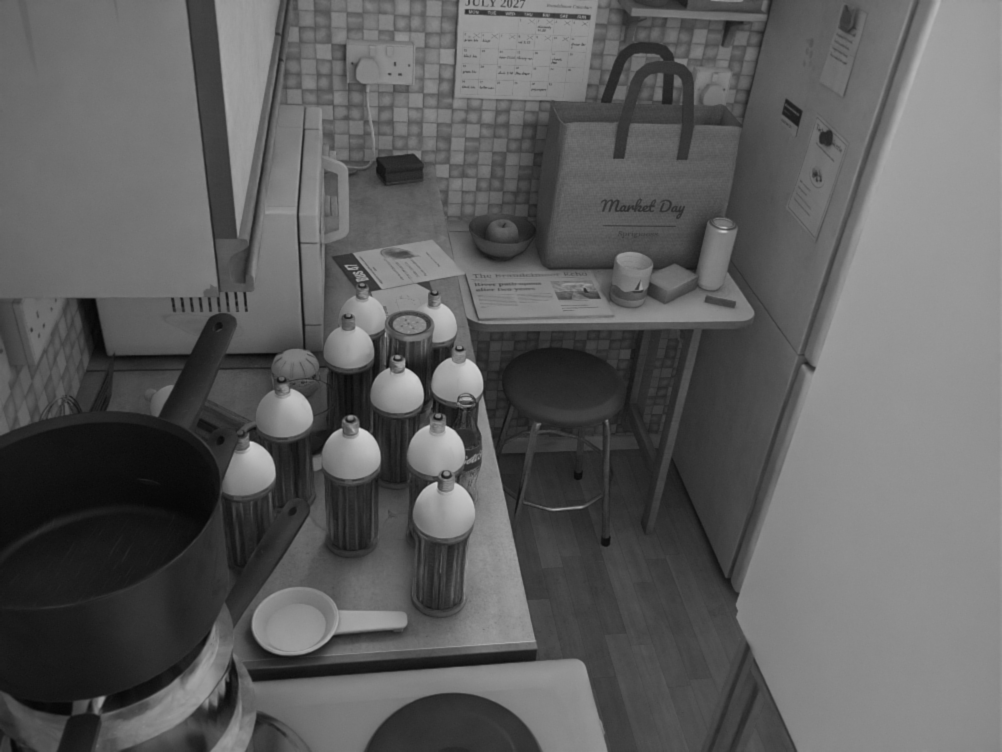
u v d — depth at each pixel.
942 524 0.786
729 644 2.205
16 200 0.670
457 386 1.184
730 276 2.133
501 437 2.460
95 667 0.620
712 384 2.389
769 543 1.103
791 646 1.057
